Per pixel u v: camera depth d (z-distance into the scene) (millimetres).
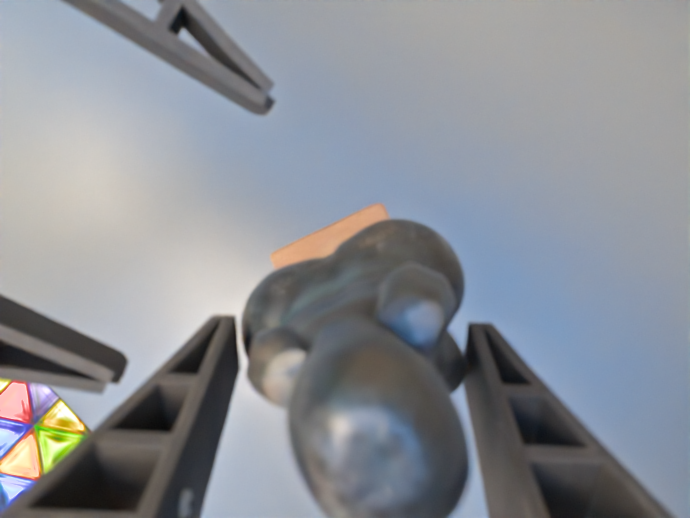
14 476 438
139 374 438
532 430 84
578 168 428
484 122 433
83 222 447
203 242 441
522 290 425
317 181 438
